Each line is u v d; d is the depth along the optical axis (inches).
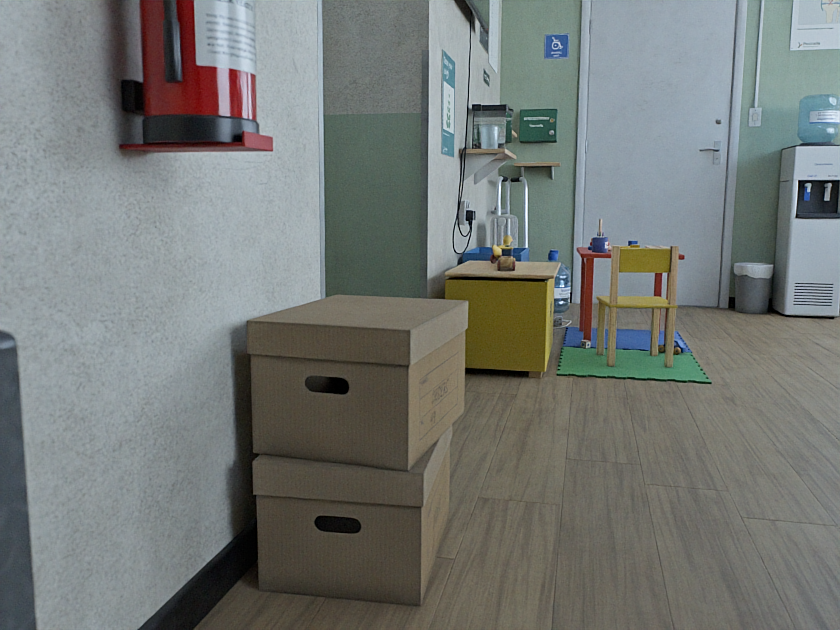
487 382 113.46
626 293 200.32
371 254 118.40
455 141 137.12
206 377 49.23
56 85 34.47
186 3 36.25
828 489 71.66
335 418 50.32
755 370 122.52
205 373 49.08
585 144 197.33
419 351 49.70
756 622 48.87
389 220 117.03
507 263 118.06
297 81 62.63
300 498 50.95
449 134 129.75
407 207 116.12
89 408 37.61
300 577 51.72
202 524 49.41
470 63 150.72
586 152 197.52
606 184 197.77
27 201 32.95
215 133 37.32
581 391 108.34
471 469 76.55
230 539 53.50
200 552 49.28
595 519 64.62
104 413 38.81
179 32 35.93
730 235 192.07
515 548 59.14
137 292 41.30
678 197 194.23
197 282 47.65
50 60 34.03
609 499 68.99
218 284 50.39
